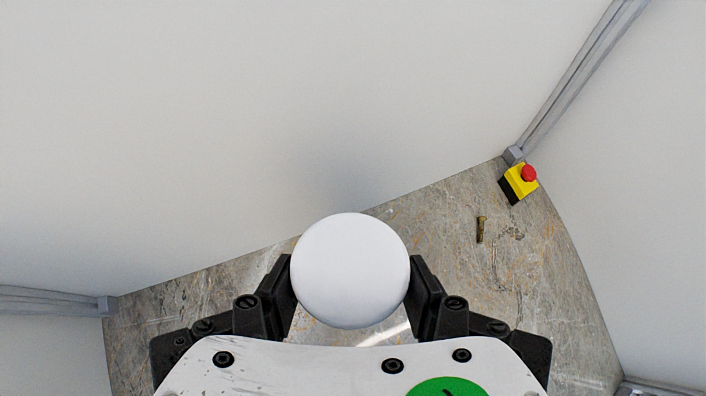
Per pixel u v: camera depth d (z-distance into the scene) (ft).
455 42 0.560
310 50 0.451
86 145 0.290
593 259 1.131
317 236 0.386
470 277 1.245
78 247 0.477
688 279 0.436
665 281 0.559
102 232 0.514
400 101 0.724
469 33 0.538
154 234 0.705
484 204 1.475
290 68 0.472
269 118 0.572
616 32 0.504
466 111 0.925
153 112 0.365
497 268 1.268
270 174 0.771
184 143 0.488
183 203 0.666
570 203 1.315
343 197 1.154
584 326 1.005
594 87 0.826
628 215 0.805
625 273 0.839
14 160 0.174
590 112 0.926
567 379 0.829
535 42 0.629
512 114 1.135
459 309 0.263
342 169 0.938
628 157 0.742
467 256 1.306
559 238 1.362
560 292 1.160
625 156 0.762
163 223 0.687
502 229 1.392
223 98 0.451
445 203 1.466
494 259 1.296
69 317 0.620
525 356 0.173
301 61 0.468
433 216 1.421
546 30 0.573
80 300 0.700
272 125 0.598
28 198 0.240
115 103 0.282
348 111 0.676
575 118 1.064
